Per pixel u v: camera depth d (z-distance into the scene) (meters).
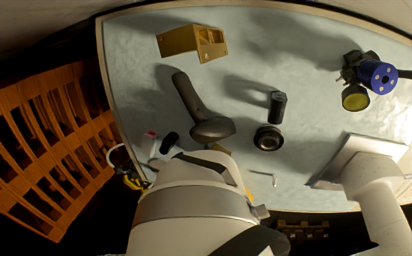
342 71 0.212
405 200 0.401
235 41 0.234
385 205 0.187
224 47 0.227
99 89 1.070
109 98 0.333
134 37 0.247
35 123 0.430
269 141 0.308
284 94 0.249
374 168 0.253
